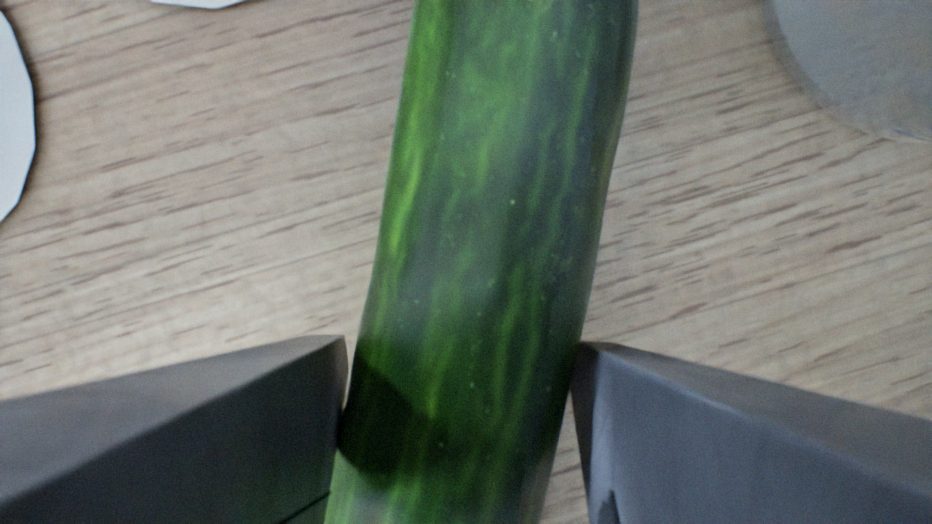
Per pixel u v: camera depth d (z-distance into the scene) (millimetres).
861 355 136
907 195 131
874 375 137
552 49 88
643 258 132
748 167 130
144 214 128
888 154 130
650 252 132
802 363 136
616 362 89
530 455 100
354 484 105
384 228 104
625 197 130
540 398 98
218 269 130
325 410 99
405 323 99
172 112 125
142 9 122
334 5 123
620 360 87
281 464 72
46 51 123
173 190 127
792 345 135
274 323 132
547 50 88
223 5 120
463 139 94
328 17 123
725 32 126
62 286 130
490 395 96
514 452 98
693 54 126
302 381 82
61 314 131
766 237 132
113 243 129
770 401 57
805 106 128
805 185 130
